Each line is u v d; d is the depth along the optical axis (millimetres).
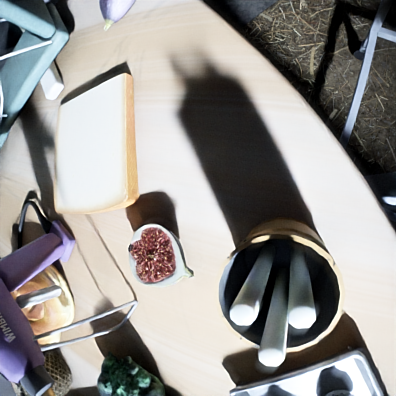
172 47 205
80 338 194
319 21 759
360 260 150
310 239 108
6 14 163
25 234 319
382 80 685
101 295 253
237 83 182
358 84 565
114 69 234
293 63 818
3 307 143
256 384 165
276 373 175
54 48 235
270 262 138
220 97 189
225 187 191
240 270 165
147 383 201
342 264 155
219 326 196
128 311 238
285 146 170
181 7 200
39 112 295
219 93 189
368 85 710
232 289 140
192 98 199
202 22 192
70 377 294
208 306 200
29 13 182
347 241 154
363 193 149
